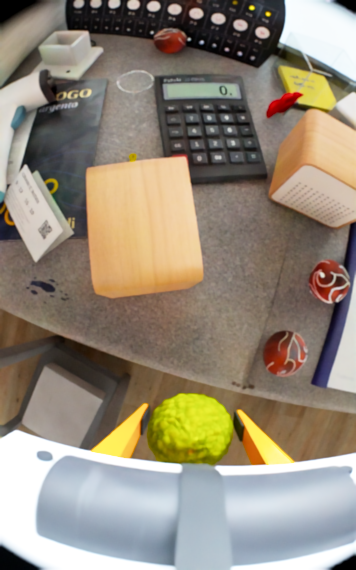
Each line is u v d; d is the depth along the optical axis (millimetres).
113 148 312
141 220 204
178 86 301
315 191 268
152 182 208
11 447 67
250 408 1298
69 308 292
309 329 318
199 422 160
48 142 296
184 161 212
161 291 284
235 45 319
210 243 314
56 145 297
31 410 954
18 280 288
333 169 228
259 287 316
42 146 295
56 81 313
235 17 271
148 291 258
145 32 321
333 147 231
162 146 319
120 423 1227
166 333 301
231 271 314
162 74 330
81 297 294
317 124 232
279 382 309
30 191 270
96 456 77
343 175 229
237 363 306
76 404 980
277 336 282
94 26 311
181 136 303
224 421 168
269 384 307
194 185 318
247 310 312
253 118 336
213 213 317
